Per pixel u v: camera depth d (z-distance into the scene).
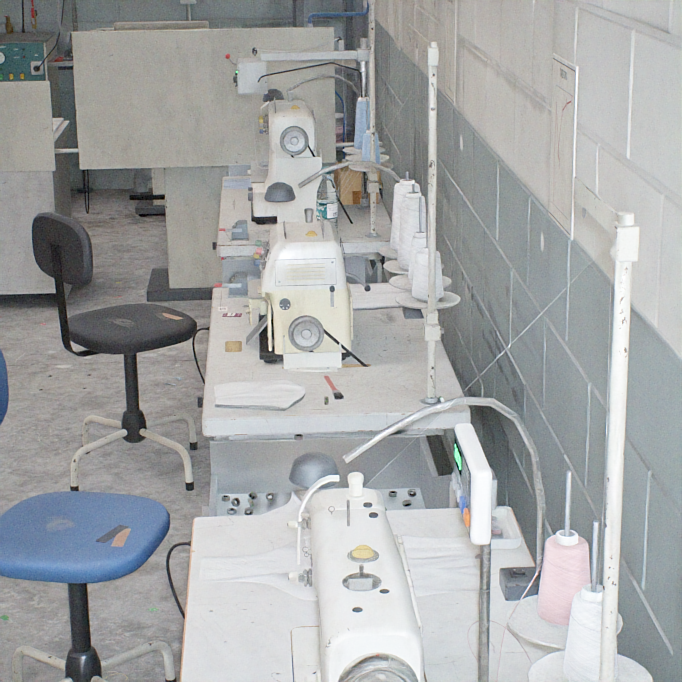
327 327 3.439
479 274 3.827
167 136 6.591
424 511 2.659
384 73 6.429
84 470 4.937
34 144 6.554
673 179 2.021
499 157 3.477
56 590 4.106
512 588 2.318
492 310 3.631
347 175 5.113
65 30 9.124
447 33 4.274
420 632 1.774
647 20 2.128
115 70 6.498
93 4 9.090
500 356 3.529
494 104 3.507
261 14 9.162
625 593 2.361
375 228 4.680
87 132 6.566
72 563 3.099
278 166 4.785
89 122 6.554
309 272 3.399
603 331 2.460
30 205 6.636
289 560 2.474
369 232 4.742
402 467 3.166
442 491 2.776
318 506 2.084
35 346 6.256
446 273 4.497
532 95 3.031
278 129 4.781
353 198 5.142
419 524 2.606
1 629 3.896
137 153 6.604
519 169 3.199
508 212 3.359
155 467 4.954
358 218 4.937
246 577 2.416
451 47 4.197
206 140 6.605
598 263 2.495
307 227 3.545
